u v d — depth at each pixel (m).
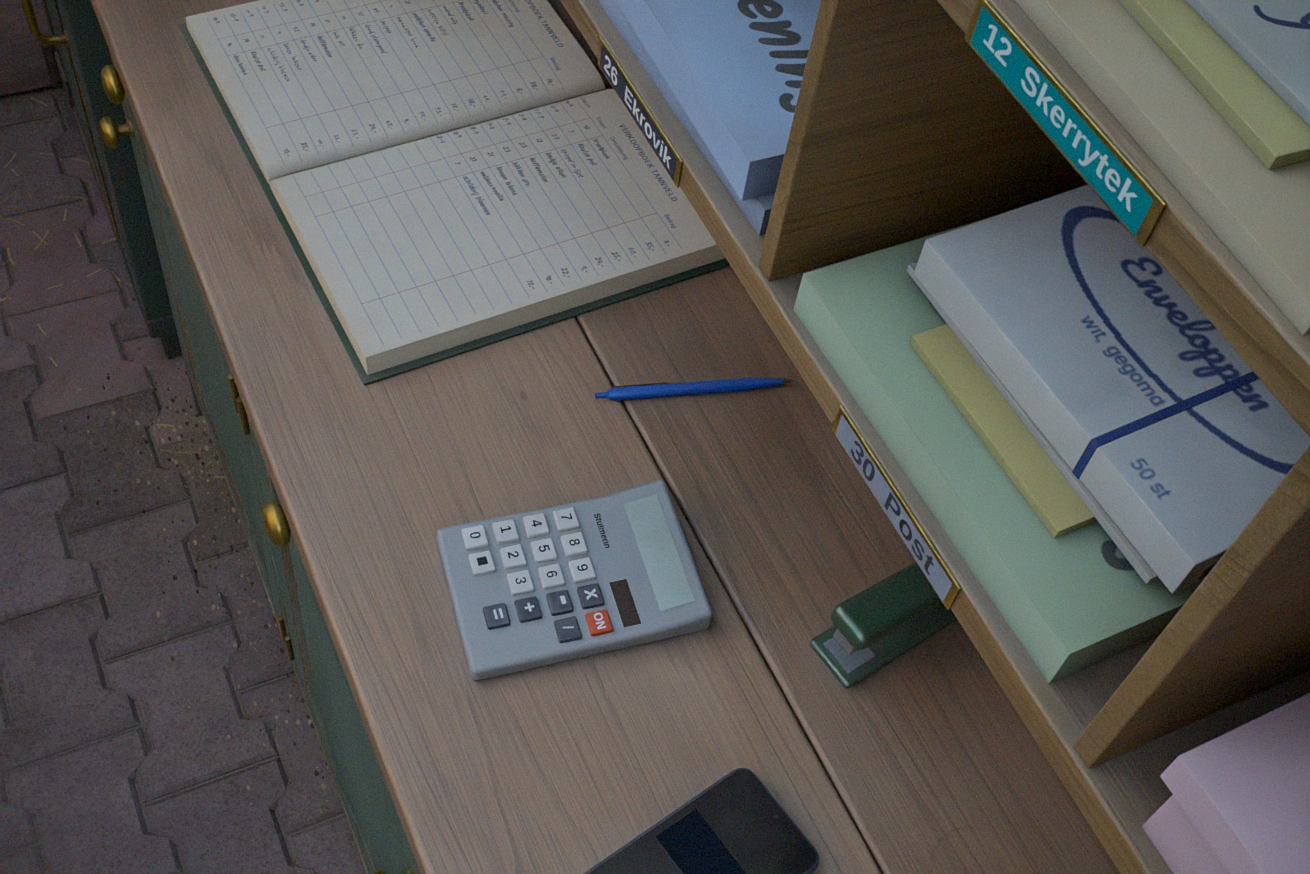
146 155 1.528
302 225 1.042
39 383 2.059
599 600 0.891
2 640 1.823
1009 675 0.535
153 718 1.784
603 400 1.003
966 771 0.868
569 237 1.063
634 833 0.824
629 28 0.704
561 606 0.885
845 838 0.835
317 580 0.899
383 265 1.028
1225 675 0.487
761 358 1.040
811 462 0.990
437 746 0.842
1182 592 0.529
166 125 1.115
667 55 0.666
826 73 0.540
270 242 1.056
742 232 0.646
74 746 1.757
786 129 0.630
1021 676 0.529
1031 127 0.625
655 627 0.887
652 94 0.693
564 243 1.059
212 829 1.711
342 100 1.129
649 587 0.901
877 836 0.838
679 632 0.894
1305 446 0.538
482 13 1.208
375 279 1.020
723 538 0.947
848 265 0.608
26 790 1.715
